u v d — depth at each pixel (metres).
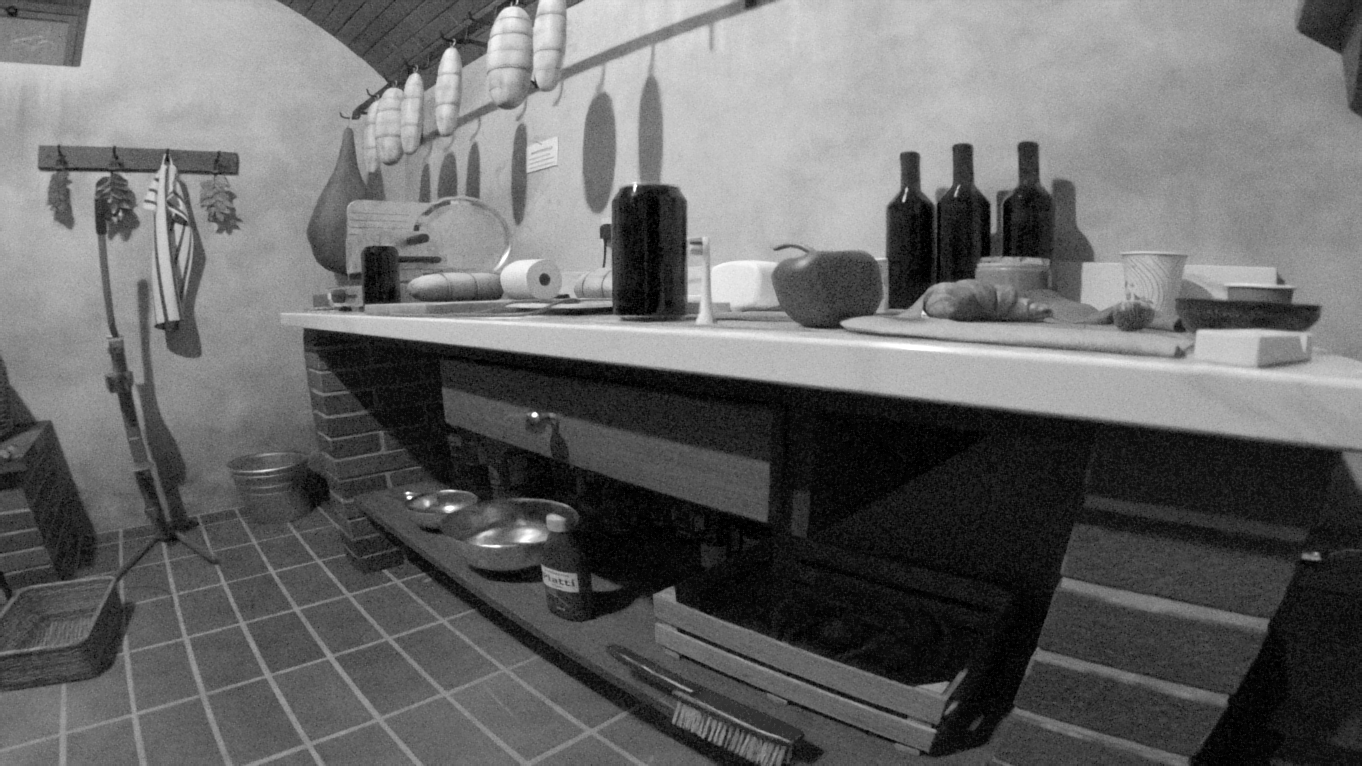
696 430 0.509
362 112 1.830
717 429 0.494
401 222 1.237
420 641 1.154
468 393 0.780
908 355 0.320
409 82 1.367
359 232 1.173
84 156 1.327
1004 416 0.355
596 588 0.987
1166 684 0.282
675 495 0.541
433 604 1.324
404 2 1.537
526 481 1.388
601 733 0.889
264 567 1.434
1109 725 0.302
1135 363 0.245
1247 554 0.251
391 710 0.905
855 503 0.527
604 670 0.745
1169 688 0.280
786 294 0.421
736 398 0.945
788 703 0.661
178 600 1.193
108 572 1.275
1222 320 0.302
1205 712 0.262
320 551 1.575
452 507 1.311
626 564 1.088
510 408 0.710
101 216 1.208
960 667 0.699
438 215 1.299
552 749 0.840
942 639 0.766
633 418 0.561
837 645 0.736
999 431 0.359
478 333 0.629
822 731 0.605
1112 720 0.301
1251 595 0.250
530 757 0.815
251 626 1.129
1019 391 0.283
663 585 1.007
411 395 1.508
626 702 0.983
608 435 0.590
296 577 1.397
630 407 0.561
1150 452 0.283
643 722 0.924
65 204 1.286
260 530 1.688
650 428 0.548
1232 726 0.465
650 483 0.561
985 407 0.297
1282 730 0.301
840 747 0.574
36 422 1.341
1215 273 0.626
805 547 0.961
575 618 0.868
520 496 1.375
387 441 1.473
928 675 0.675
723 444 0.492
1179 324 0.483
